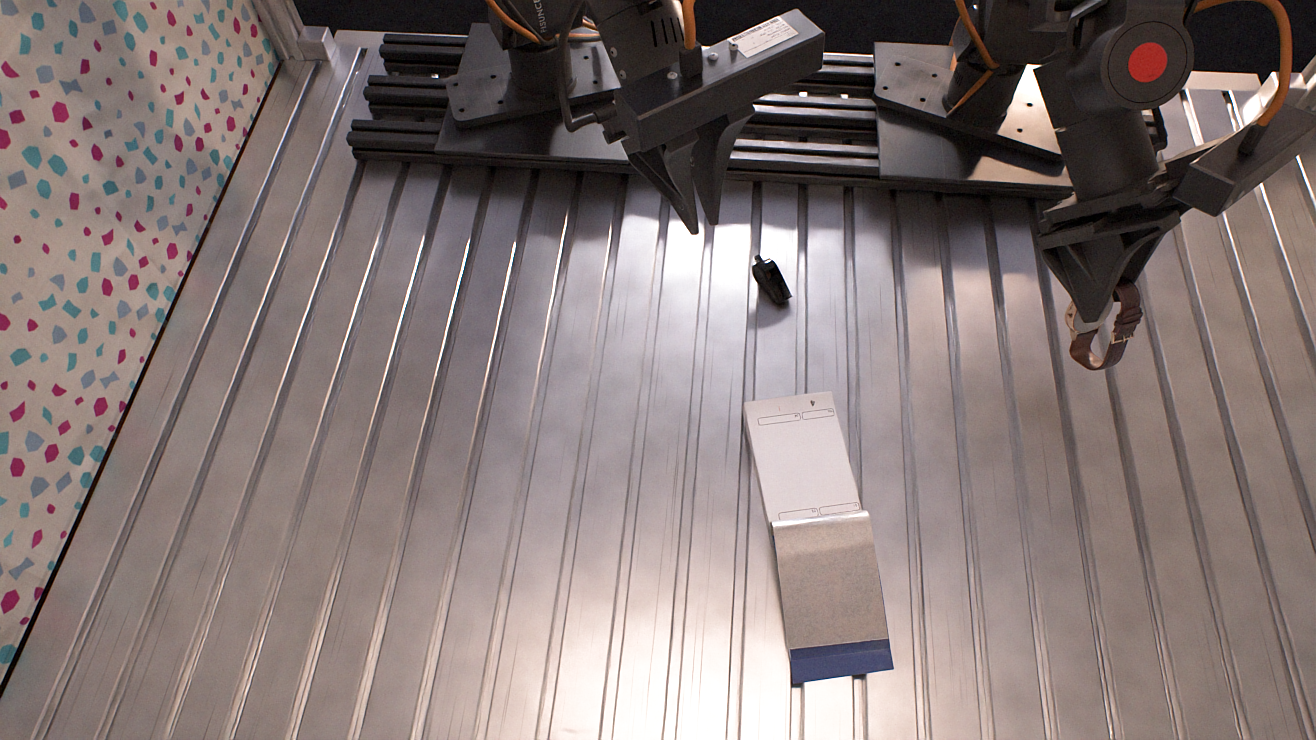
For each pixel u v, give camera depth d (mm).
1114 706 632
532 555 691
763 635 657
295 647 657
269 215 869
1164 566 679
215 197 877
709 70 481
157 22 769
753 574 681
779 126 903
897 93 876
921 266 826
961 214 857
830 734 622
